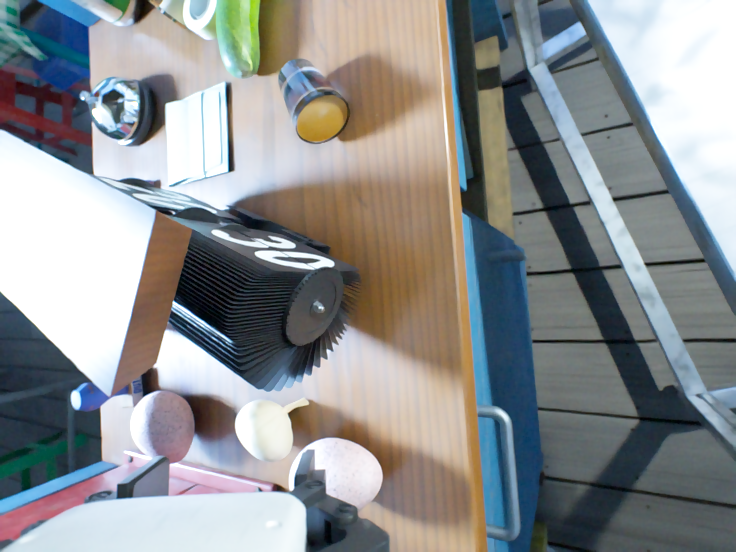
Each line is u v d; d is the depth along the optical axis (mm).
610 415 965
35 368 2429
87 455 2111
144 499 156
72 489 421
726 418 634
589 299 981
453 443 293
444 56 310
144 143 487
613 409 952
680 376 782
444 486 296
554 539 1010
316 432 354
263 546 120
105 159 529
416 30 313
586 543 975
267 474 382
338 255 345
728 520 847
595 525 966
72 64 1428
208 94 426
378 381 324
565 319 1006
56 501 396
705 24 294
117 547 116
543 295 1032
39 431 2378
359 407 333
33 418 2418
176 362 451
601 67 978
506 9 1089
